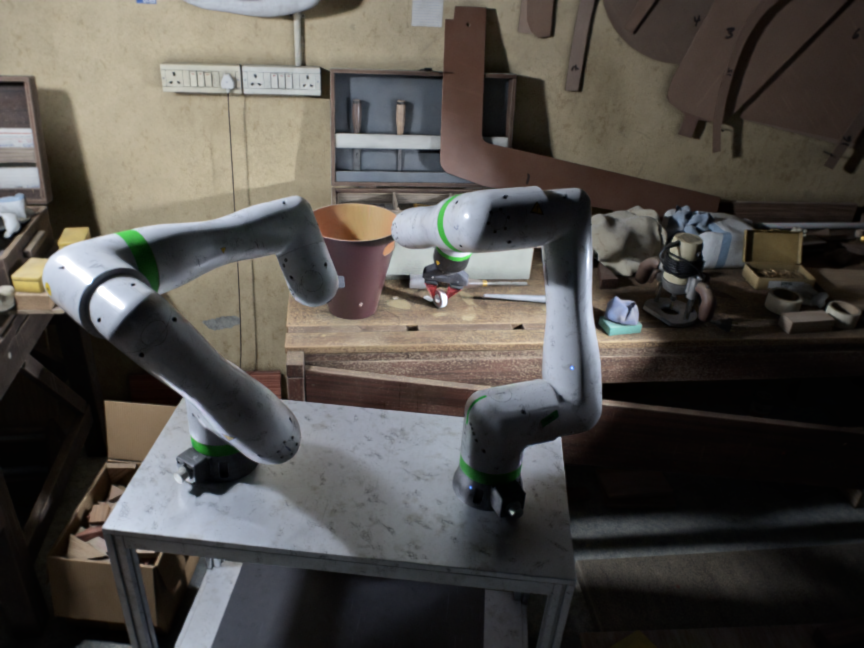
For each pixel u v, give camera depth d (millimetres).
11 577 1923
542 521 1529
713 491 2750
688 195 2708
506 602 2084
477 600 1963
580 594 2305
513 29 2415
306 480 1595
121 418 2249
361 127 2474
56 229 2579
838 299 2301
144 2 2238
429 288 2088
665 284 2105
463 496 1559
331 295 1488
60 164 2463
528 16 2389
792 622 2195
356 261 1900
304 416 1786
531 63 2480
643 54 2503
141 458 2287
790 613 2224
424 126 2500
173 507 1503
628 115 2616
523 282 2288
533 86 2522
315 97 2452
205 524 1469
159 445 1664
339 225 2080
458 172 2482
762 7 2425
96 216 2572
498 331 2034
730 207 2800
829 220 2883
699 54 2507
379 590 1973
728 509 2670
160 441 1676
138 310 1065
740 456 2230
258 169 2557
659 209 2697
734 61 2510
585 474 2794
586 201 1464
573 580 1402
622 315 2043
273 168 2561
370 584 1989
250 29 2317
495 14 2383
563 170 2567
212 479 1569
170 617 2102
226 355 2934
